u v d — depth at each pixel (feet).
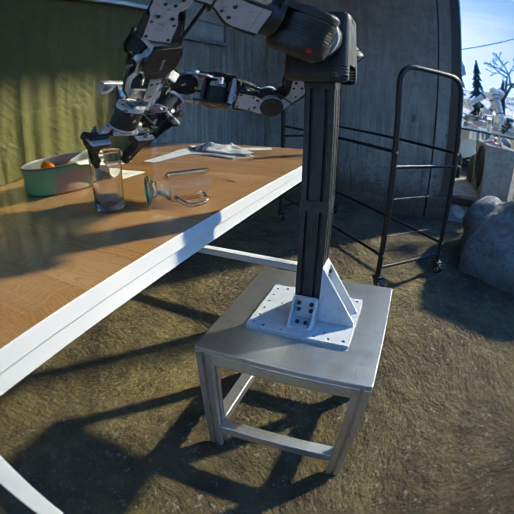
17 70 3.183
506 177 10.051
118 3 4.053
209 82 2.795
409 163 9.661
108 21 4.158
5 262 1.703
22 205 2.700
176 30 1.506
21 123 3.510
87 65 4.164
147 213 2.419
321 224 2.650
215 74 2.658
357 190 10.626
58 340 1.382
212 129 8.166
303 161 2.462
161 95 2.562
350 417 2.488
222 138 8.679
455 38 7.477
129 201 2.687
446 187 9.483
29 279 1.545
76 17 3.630
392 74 8.723
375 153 9.936
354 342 2.754
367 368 2.468
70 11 3.485
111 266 1.696
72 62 3.920
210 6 1.410
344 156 10.336
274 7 1.465
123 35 4.553
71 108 4.205
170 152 4.800
